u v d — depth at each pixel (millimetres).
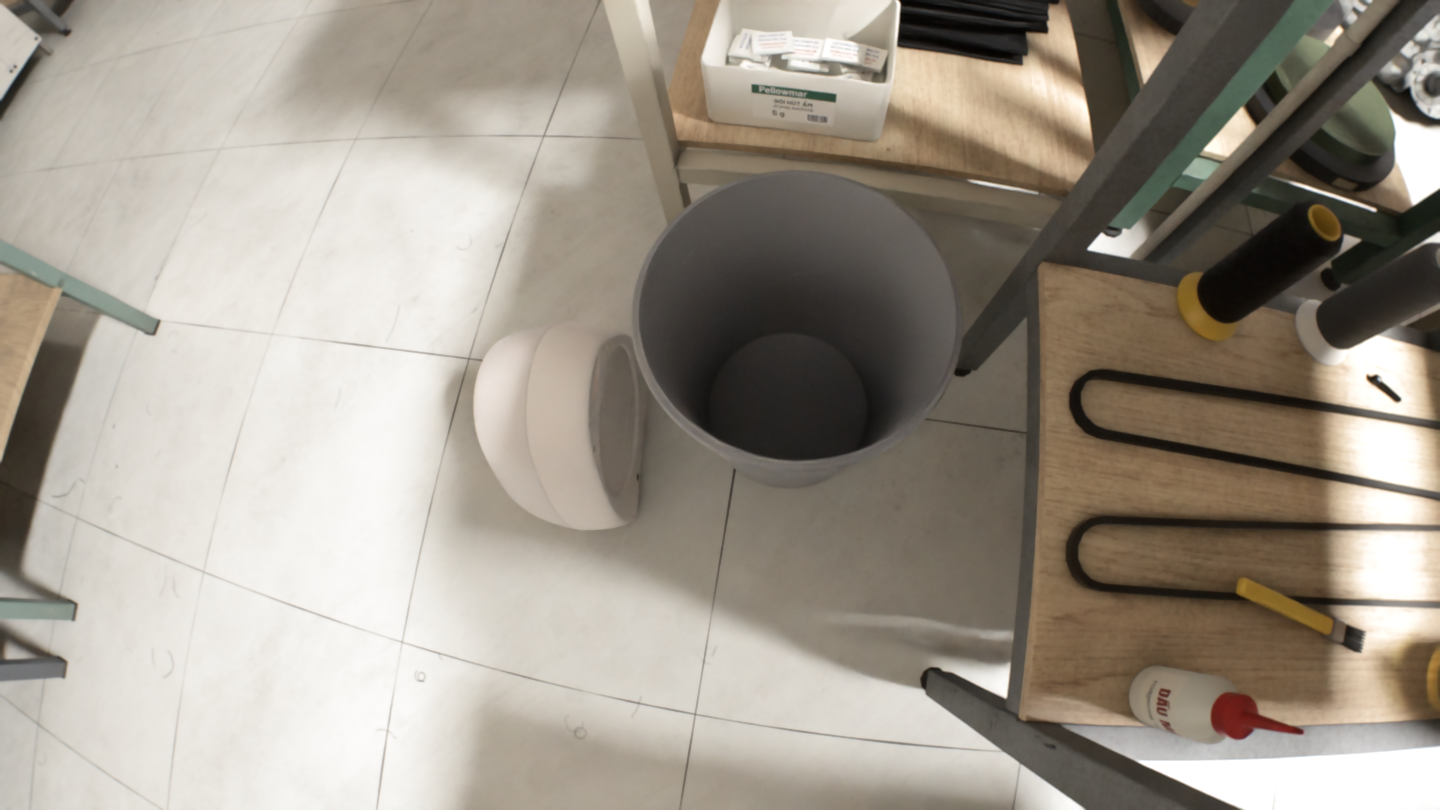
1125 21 710
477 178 892
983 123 630
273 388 812
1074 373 440
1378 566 374
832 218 548
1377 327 364
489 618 702
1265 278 359
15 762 647
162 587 731
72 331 890
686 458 746
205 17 1152
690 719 658
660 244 490
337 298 848
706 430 678
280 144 964
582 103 922
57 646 708
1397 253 628
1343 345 402
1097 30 927
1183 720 304
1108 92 882
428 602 711
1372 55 315
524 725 663
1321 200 622
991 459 723
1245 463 405
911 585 687
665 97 562
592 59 952
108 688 686
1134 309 452
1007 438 729
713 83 583
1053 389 437
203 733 666
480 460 760
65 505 781
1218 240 793
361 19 1055
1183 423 422
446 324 820
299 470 771
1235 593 374
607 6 438
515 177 886
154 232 937
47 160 1073
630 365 682
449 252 855
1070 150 616
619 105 915
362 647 697
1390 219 610
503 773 647
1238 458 402
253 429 795
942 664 658
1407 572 369
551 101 929
